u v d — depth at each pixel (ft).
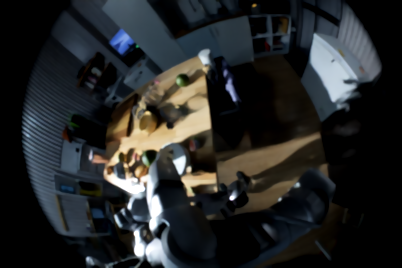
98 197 3.503
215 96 1.887
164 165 0.415
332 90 1.759
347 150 1.105
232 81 1.592
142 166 1.413
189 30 3.338
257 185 3.203
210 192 1.068
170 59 4.669
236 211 3.077
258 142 3.755
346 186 0.807
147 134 1.789
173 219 0.198
